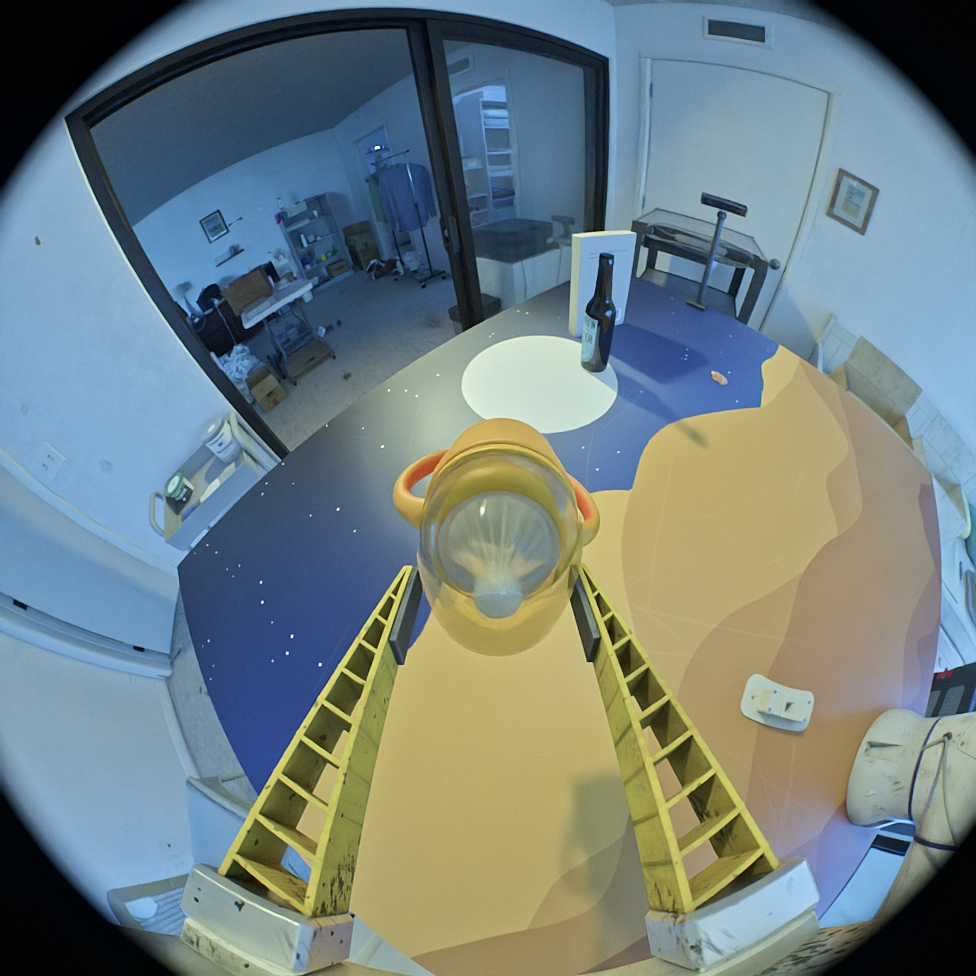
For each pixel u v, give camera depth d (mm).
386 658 69
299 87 729
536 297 752
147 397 565
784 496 381
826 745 177
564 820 212
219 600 375
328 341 2612
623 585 351
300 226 2762
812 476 392
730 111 503
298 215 2794
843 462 396
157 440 658
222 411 820
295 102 938
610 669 63
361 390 2070
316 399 2100
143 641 927
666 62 438
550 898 150
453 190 904
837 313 868
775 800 162
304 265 3306
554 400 524
